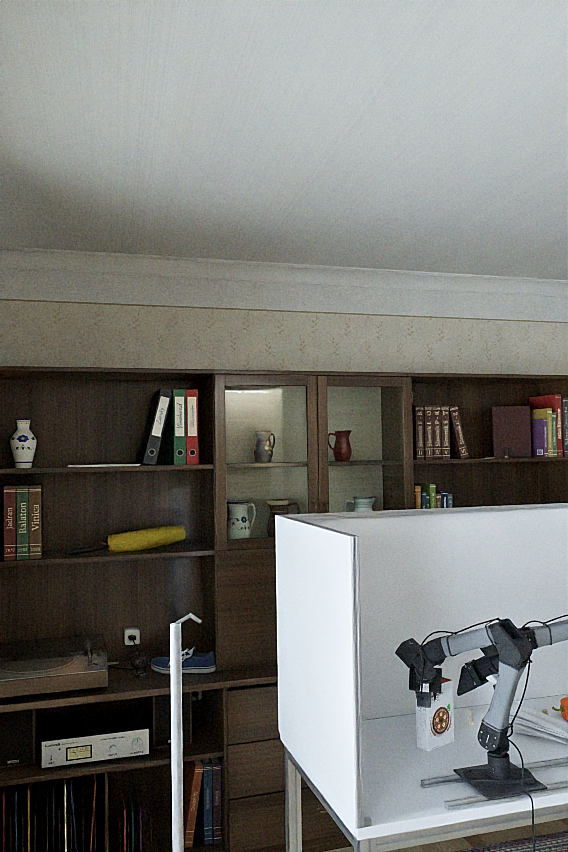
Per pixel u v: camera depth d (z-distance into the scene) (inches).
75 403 128.99
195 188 98.38
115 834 122.03
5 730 112.73
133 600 130.63
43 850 117.46
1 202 102.60
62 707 126.57
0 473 114.54
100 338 131.03
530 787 81.36
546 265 143.26
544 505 114.12
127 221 111.91
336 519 105.23
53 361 128.60
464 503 150.20
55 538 127.23
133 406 131.84
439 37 63.17
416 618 108.19
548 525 115.11
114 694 112.33
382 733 100.25
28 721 113.72
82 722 119.69
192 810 117.83
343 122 79.26
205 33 61.99
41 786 125.15
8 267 126.72
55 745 112.11
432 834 78.23
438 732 95.37
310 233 119.62
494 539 112.32
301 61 66.70
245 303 138.91
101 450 129.97
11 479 125.53
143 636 130.90
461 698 109.79
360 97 73.70
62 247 125.40
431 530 109.39
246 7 58.46
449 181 97.30
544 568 114.63
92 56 65.30
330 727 81.84
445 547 109.94
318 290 143.21
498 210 109.54
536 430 147.00
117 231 116.87
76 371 117.87
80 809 126.82
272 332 140.23
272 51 64.95
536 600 114.02
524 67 68.39
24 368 115.58
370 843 75.87
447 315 151.11
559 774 86.85
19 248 124.84
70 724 118.89
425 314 149.68
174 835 58.01
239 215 109.92
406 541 108.18
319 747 85.41
